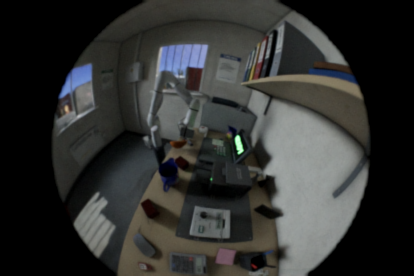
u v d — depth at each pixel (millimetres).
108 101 965
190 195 415
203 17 384
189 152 676
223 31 585
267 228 297
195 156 655
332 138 140
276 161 505
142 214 268
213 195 437
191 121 585
